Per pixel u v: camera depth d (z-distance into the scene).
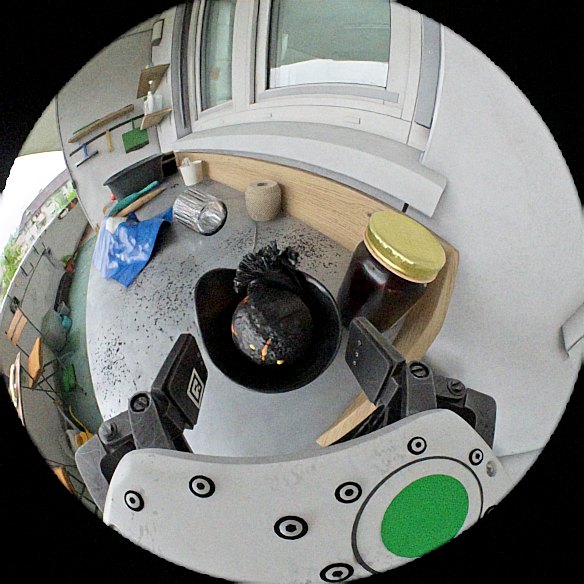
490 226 0.114
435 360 0.288
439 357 0.276
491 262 0.131
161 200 0.436
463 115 0.060
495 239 0.114
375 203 0.208
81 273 1.309
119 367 0.142
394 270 0.109
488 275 0.142
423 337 0.114
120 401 0.114
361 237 0.259
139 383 0.137
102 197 0.856
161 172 0.531
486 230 0.122
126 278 0.226
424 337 0.113
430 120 0.116
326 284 0.241
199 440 0.113
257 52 0.191
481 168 0.087
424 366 0.053
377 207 0.210
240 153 0.394
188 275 0.242
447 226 0.170
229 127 0.412
